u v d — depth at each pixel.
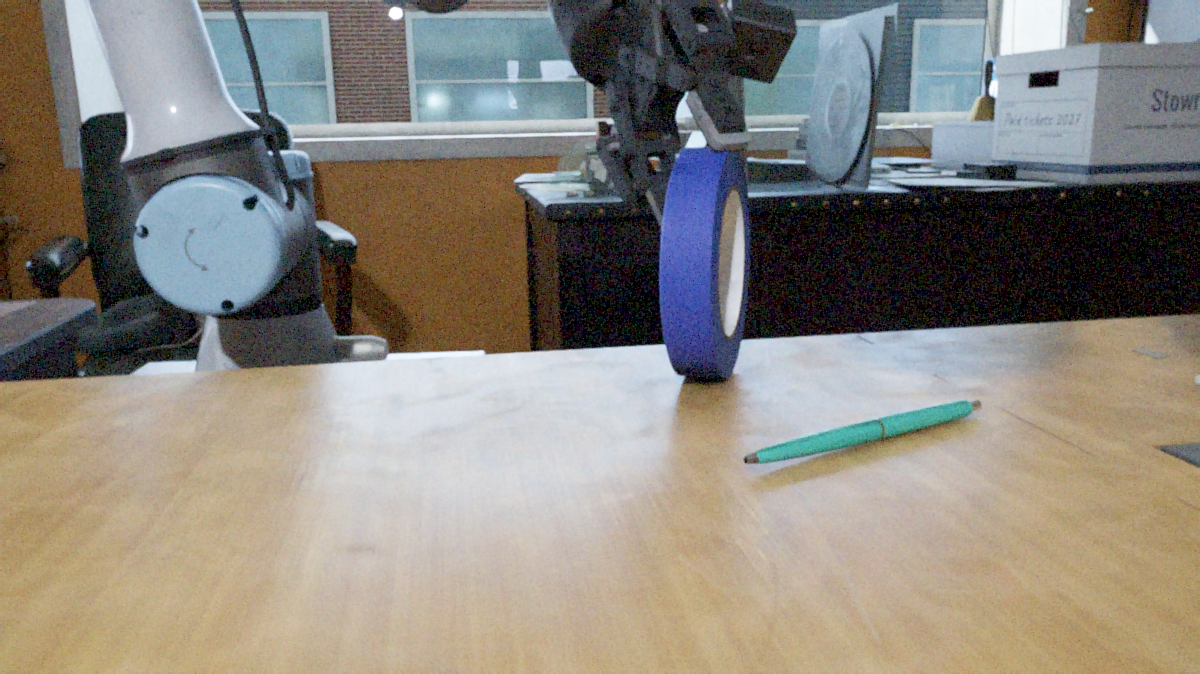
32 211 2.915
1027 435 0.412
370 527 0.331
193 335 2.037
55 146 2.885
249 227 0.596
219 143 0.597
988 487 0.355
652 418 0.446
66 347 0.910
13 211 2.906
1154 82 1.837
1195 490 0.349
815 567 0.295
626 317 1.763
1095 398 0.463
